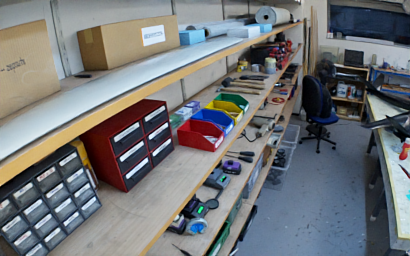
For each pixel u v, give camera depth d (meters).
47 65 0.499
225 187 1.242
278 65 2.069
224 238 1.298
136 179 0.753
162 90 1.251
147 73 0.500
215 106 1.209
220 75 1.890
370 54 3.403
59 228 0.570
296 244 1.805
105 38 0.663
